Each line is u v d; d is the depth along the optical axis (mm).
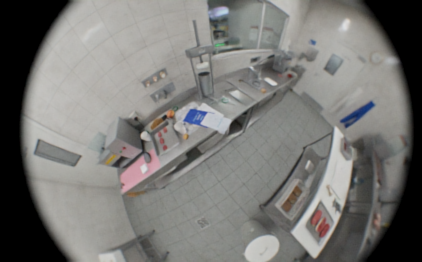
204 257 635
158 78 645
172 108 981
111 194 886
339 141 566
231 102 946
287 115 1892
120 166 610
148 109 796
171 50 524
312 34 753
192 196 1247
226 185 1317
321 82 1353
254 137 1688
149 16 214
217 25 10107
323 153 1282
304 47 1172
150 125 891
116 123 491
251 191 1225
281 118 1858
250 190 1235
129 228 713
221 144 1463
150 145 765
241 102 915
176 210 1112
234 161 1504
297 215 830
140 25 230
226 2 1376
